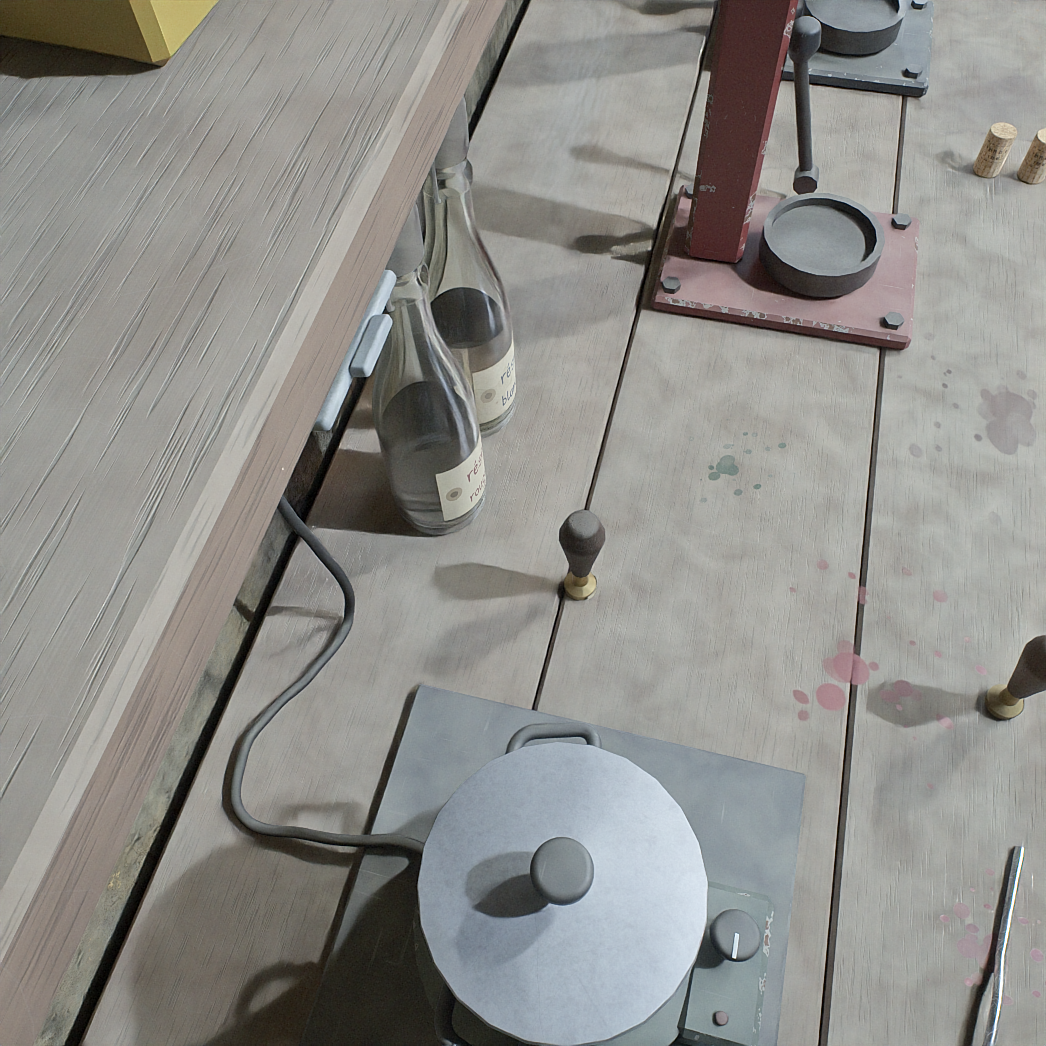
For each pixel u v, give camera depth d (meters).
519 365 0.805
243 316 0.185
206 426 0.171
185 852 0.609
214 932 0.584
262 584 0.712
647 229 0.883
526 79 1.003
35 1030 0.141
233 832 0.614
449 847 0.449
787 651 0.666
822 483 0.735
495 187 0.919
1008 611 0.676
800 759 0.627
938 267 0.847
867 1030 0.546
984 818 0.604
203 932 0.584
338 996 0.556
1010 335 0.805
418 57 0.225
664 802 0.458
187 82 0.223
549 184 0.919
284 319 0.184
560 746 0.474
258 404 0.175
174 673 0.161
